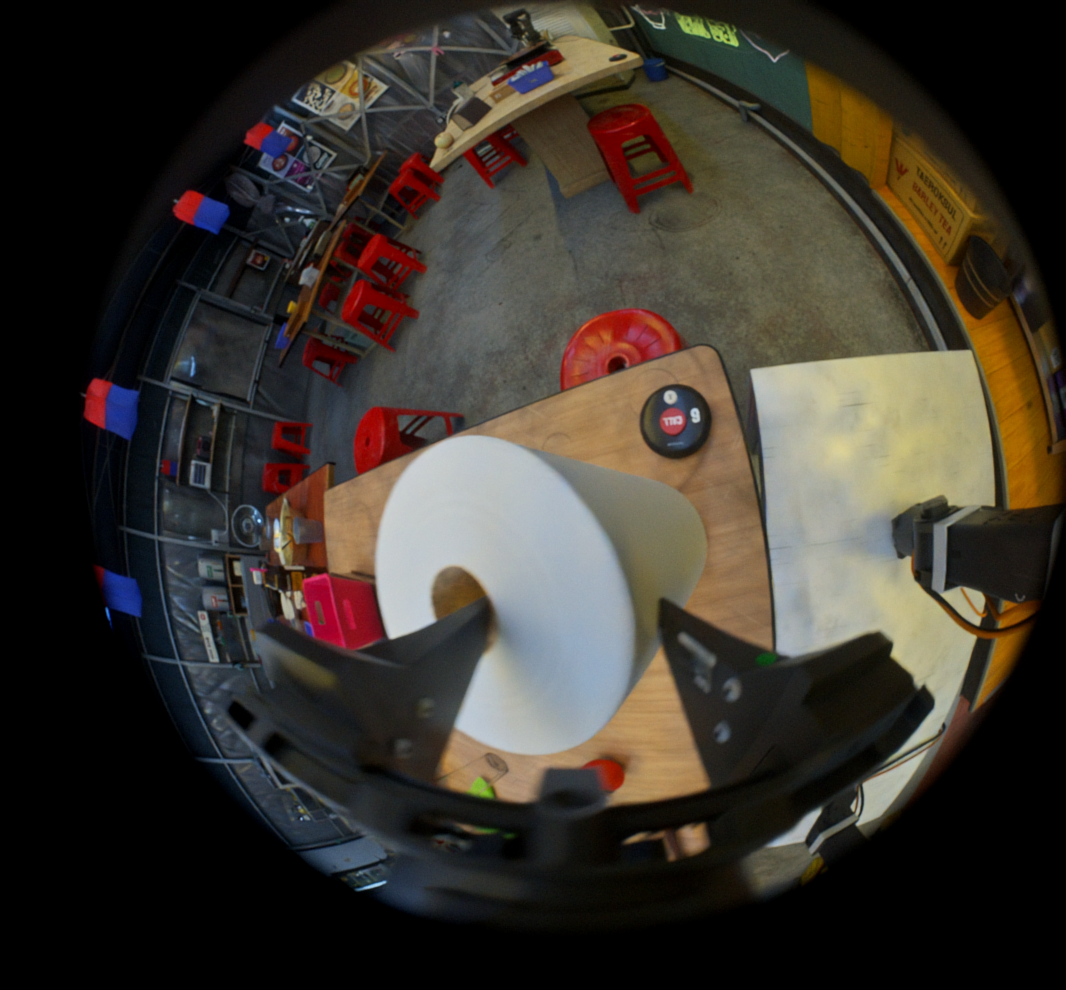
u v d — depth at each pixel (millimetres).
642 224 1275
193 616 1005
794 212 935
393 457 1127
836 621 260
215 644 1118
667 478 316
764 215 1004
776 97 675
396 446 1135
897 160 339
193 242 1194
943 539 121
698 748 59
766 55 441
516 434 410
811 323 885
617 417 352
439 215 2260
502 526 109
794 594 299
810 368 335
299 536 645
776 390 355
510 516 109
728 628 256
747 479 278
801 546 308
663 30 859
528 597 100
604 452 352
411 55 1488
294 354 2997
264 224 3075
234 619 1491
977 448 172
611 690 81
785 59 374
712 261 1096
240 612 1493
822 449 315
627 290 1251
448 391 1640
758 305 990
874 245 734
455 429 1561
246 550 1921
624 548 99
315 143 1554
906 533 209
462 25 1253
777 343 943
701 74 1099
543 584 98
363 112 1491
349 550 589
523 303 1504
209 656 929
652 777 235
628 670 80
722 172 1119
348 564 587
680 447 298
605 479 142
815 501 310
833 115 451
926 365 238
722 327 1046
